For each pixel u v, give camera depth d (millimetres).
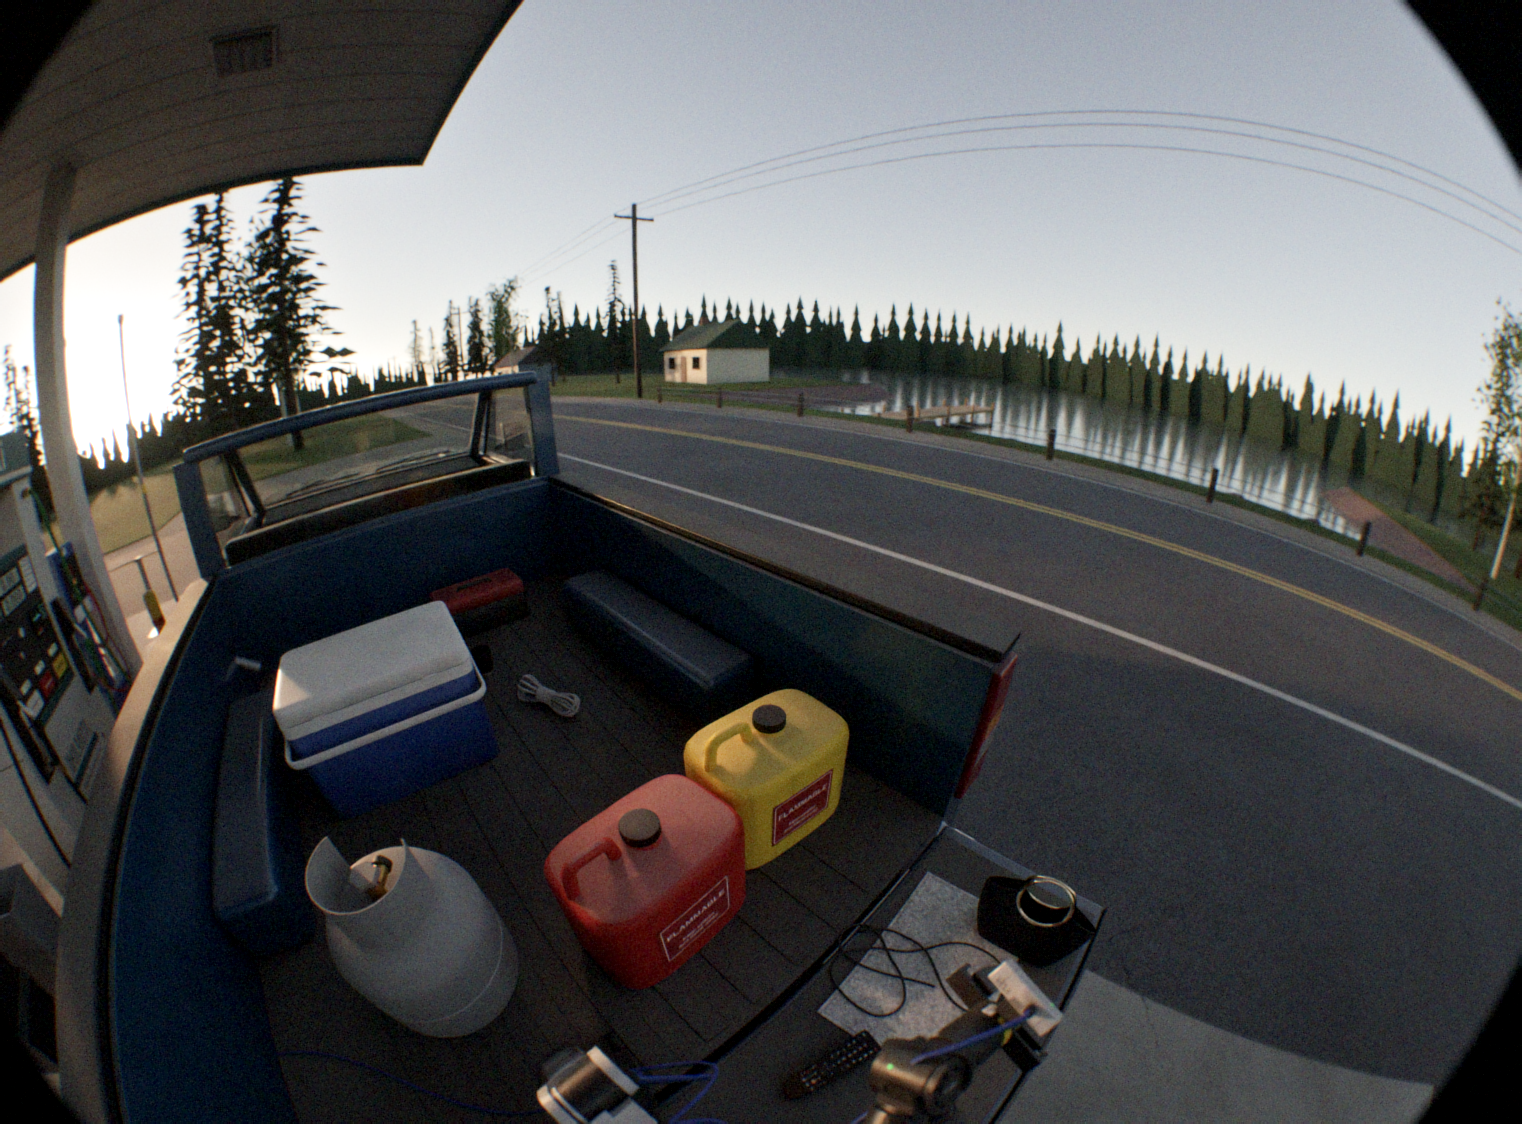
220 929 500
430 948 515
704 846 791
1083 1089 829
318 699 925
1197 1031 835
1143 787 2024
